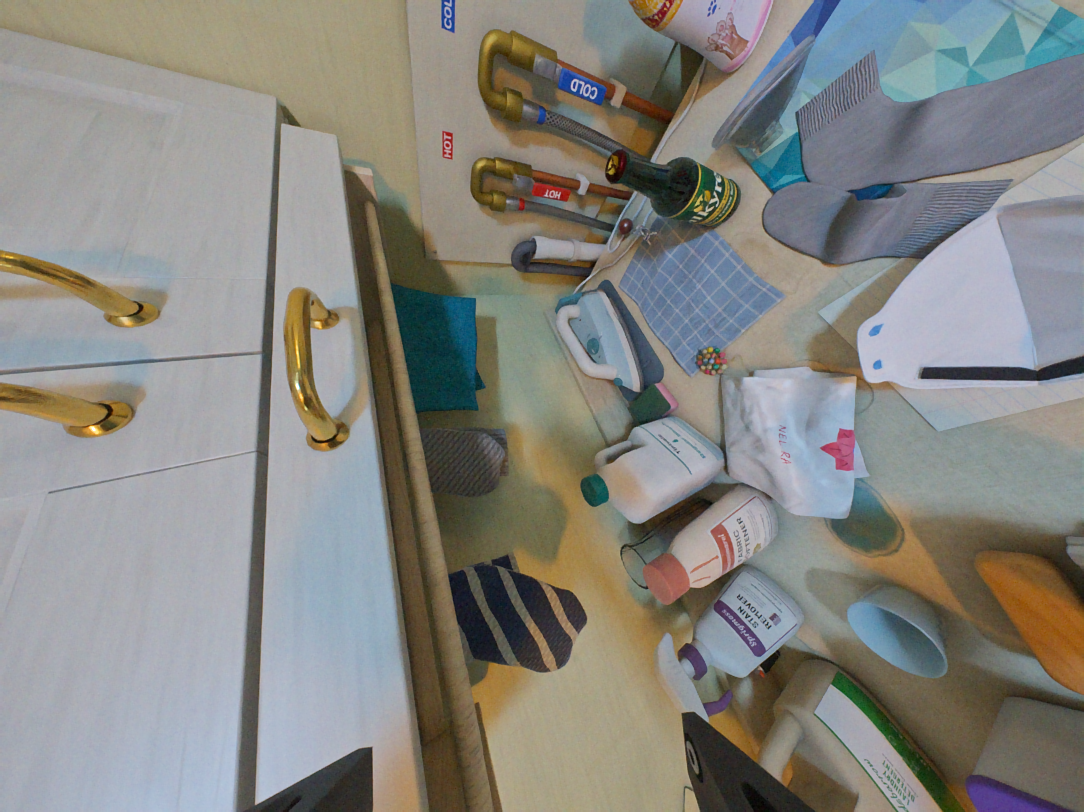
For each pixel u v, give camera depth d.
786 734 0.328
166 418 0.143
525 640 0.285
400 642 0.128
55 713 0.094
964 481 0.261
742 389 0.385
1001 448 0.242
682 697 0.319
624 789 0.348
